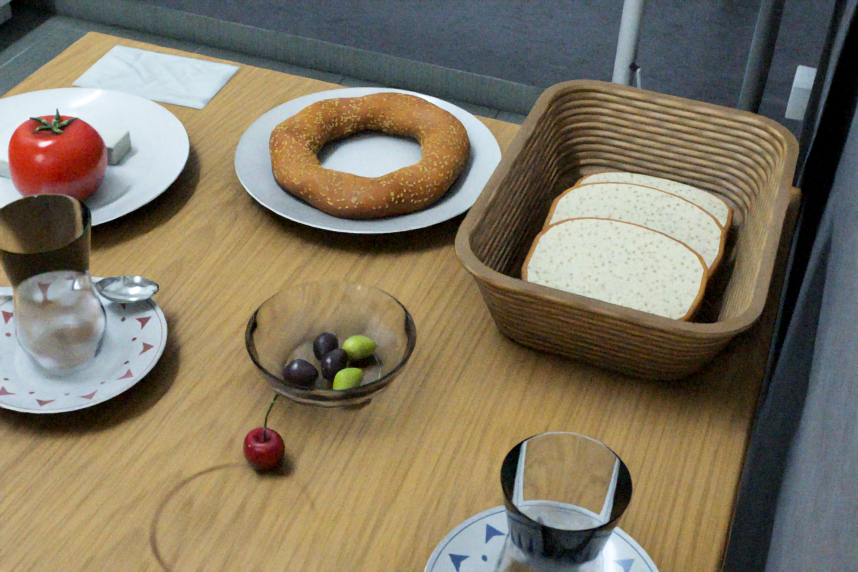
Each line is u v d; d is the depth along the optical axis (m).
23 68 2.419
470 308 0.707
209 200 0.788
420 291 0.719
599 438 0.625
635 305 0.674
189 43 2.532
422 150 0.809
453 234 0.767
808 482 0.526
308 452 0.609
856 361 0.468
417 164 0.780
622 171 0.818
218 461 0.602
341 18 2.364
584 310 0.622
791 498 0.584
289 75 0.929
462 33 2.284
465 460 0.609
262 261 0.737
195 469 0.597
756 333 0.699
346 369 0.634
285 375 0.636
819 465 0.501
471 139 0.835
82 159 0.738
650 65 2.178
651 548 0.567
